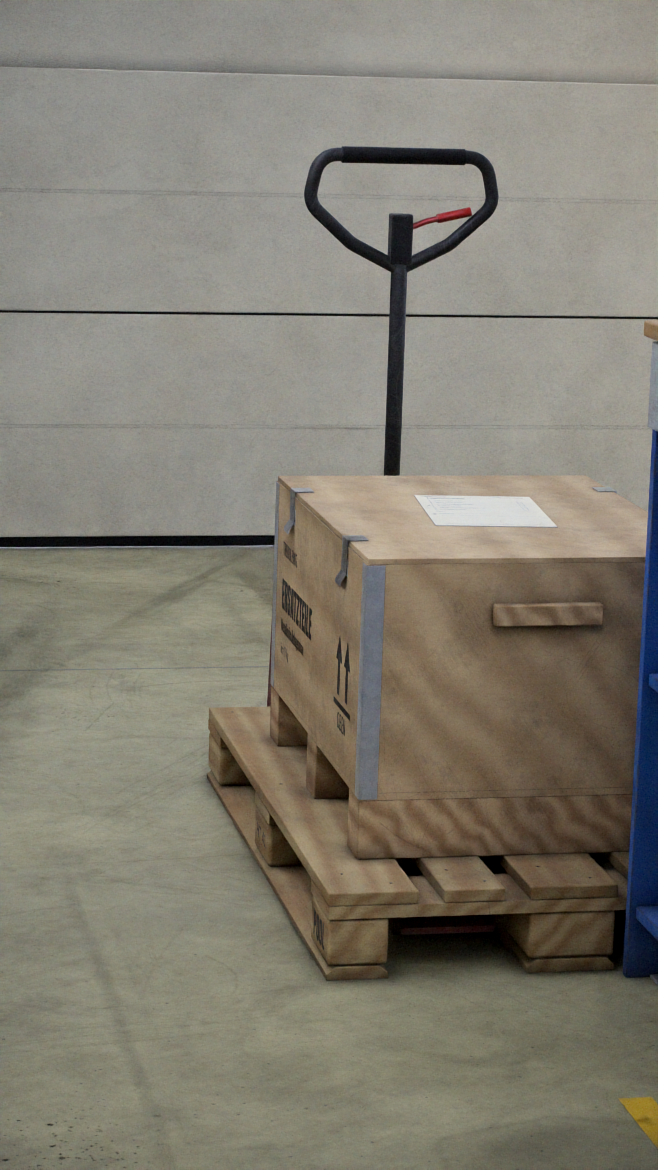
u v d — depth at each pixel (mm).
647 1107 4042
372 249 5721
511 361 8094
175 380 7912
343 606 4755
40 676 6463
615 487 8233
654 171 8064
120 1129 3903
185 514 7995
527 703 4675
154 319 7866
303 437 8018
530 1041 4286
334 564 4824
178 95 7754
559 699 4684
